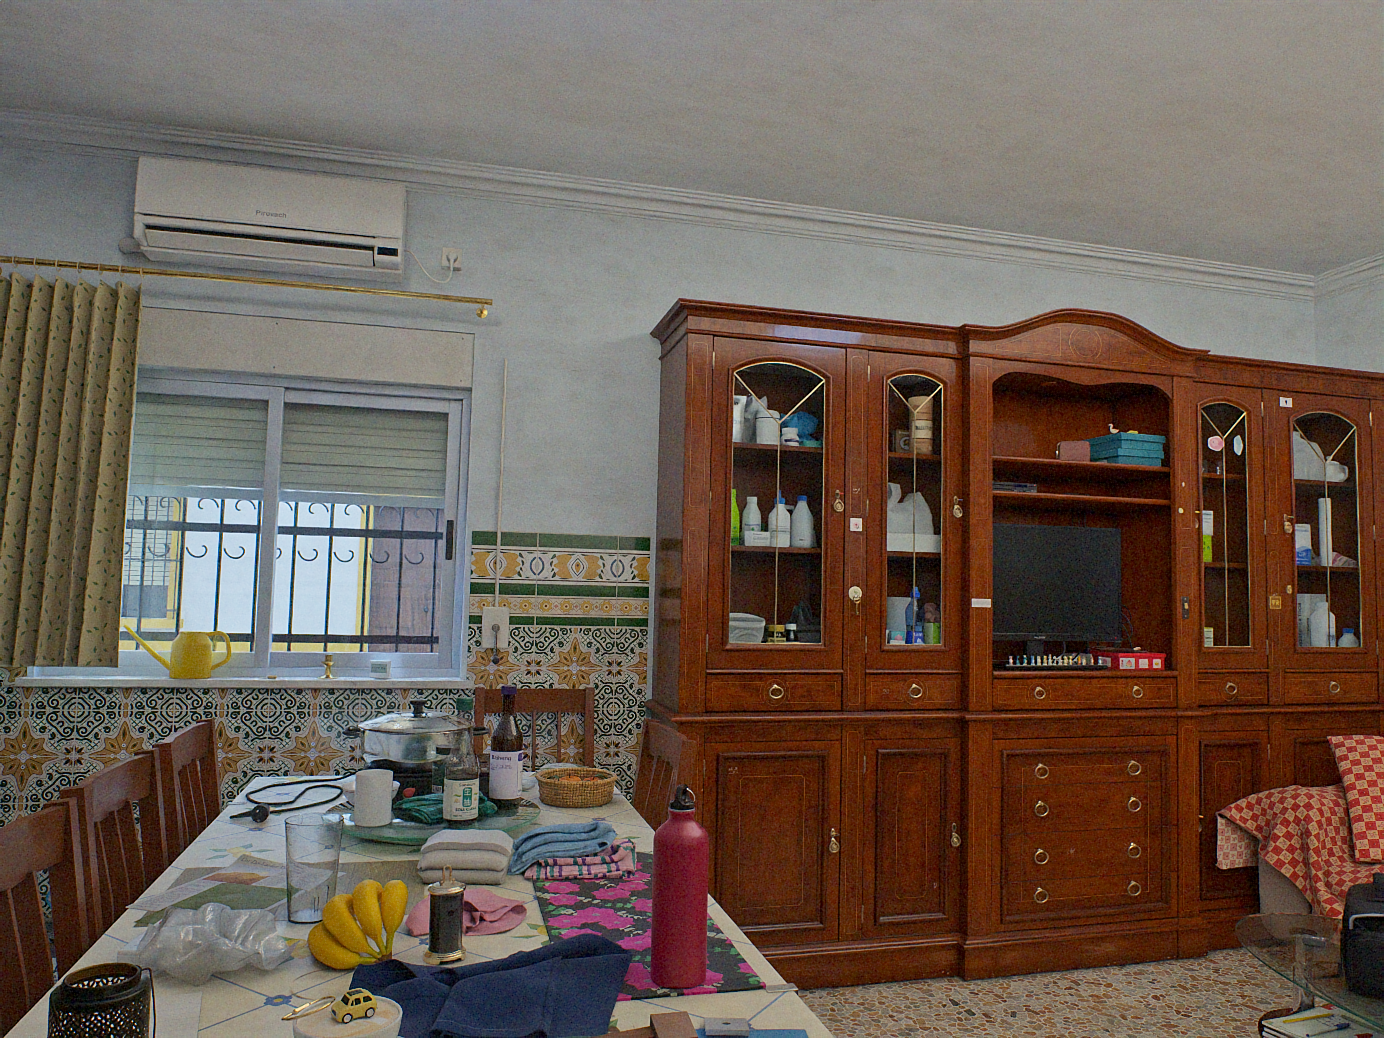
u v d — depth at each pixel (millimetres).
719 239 3660
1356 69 2591
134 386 2968
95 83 2827
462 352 3400
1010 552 3545
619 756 3420
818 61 2651
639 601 3477
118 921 1437
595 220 3543
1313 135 2972
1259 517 3713
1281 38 2463
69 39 2592
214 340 3196
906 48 2575
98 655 2895
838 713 3197
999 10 2392
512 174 3390
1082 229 3806
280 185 3070
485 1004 1153
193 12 2465
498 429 3401
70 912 1419
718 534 3156
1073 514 3953
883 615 3273
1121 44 2521
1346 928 2111
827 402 3284
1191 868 3469
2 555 2801
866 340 3334
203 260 3134
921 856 3265
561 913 1532
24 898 1328
